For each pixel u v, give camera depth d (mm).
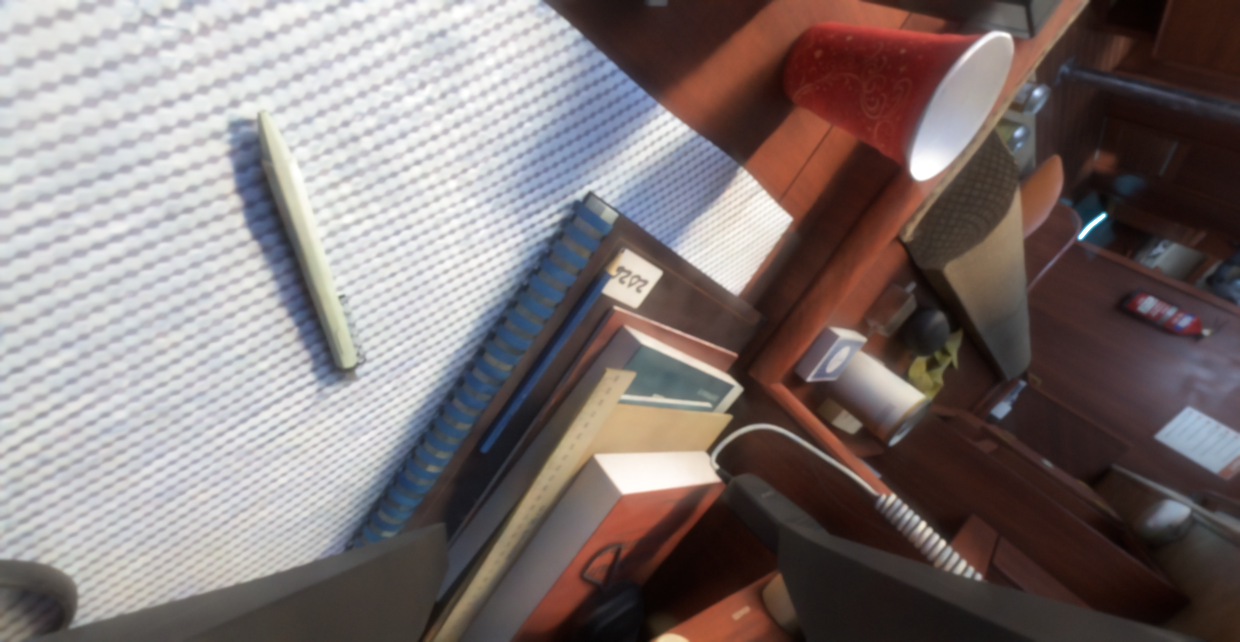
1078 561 925
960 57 251
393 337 282
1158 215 4491
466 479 366
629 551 429
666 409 403
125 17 155
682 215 363
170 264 200
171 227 193
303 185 203
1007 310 877
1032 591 768
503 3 213
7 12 142
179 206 191
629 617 434
